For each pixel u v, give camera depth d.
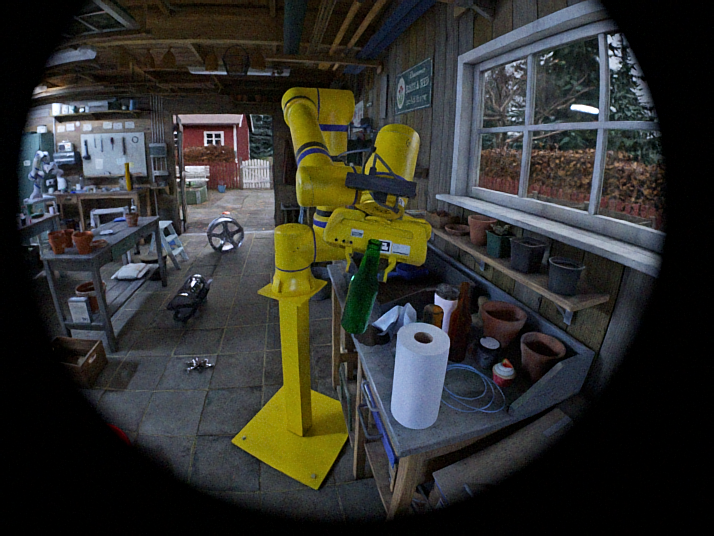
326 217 1.209
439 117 1.542
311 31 2.432
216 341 2.175
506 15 1.002
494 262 0.906
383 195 0.520
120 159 4.382
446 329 0.917
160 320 2.390
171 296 2.818
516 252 0.837
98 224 3.402
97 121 4.217
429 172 1.670
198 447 1.278
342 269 1.428
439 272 1.386
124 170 4.427
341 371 1.475
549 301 0.875
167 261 3.706
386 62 2.295
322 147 0.768
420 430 0.630
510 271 0.835
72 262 1.750
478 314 1.073
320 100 1.088
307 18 2.404
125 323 2.290
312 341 2.229
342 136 1.150
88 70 2.938
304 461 1.251
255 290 3.031
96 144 4.255
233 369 1.886
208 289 2.759
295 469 1.205
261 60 2.880
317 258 1.232
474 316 1.087
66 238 1.856
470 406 0.689
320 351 2.115
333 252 1.236
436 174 1.593
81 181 4.132
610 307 0.661
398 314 1.009
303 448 1.325
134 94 4.276
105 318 1.852
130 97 4.270
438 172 1.572
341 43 2.502
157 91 4.346
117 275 2.523
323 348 2.149
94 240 1.982
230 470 1.173
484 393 0.730
